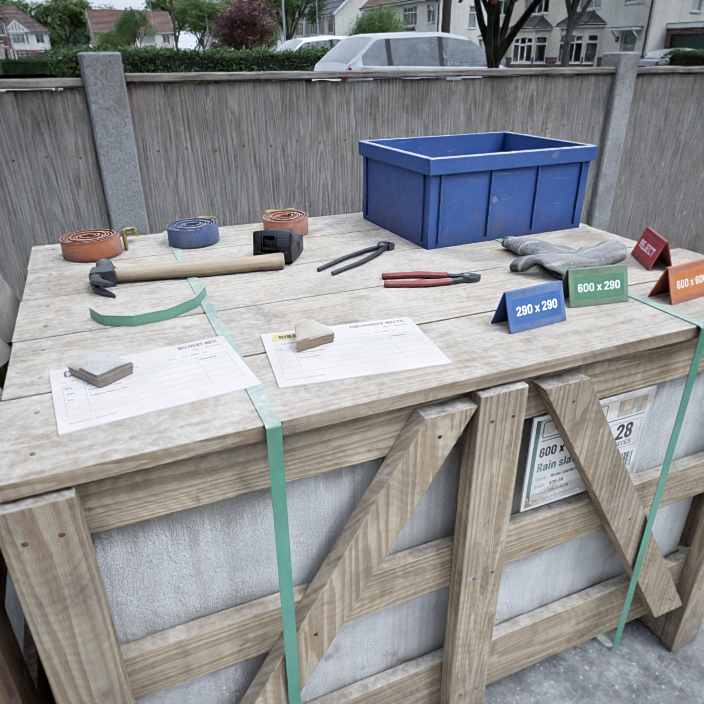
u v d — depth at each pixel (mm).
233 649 745
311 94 1792
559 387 747
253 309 872
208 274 998
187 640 708
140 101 1605
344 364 708
